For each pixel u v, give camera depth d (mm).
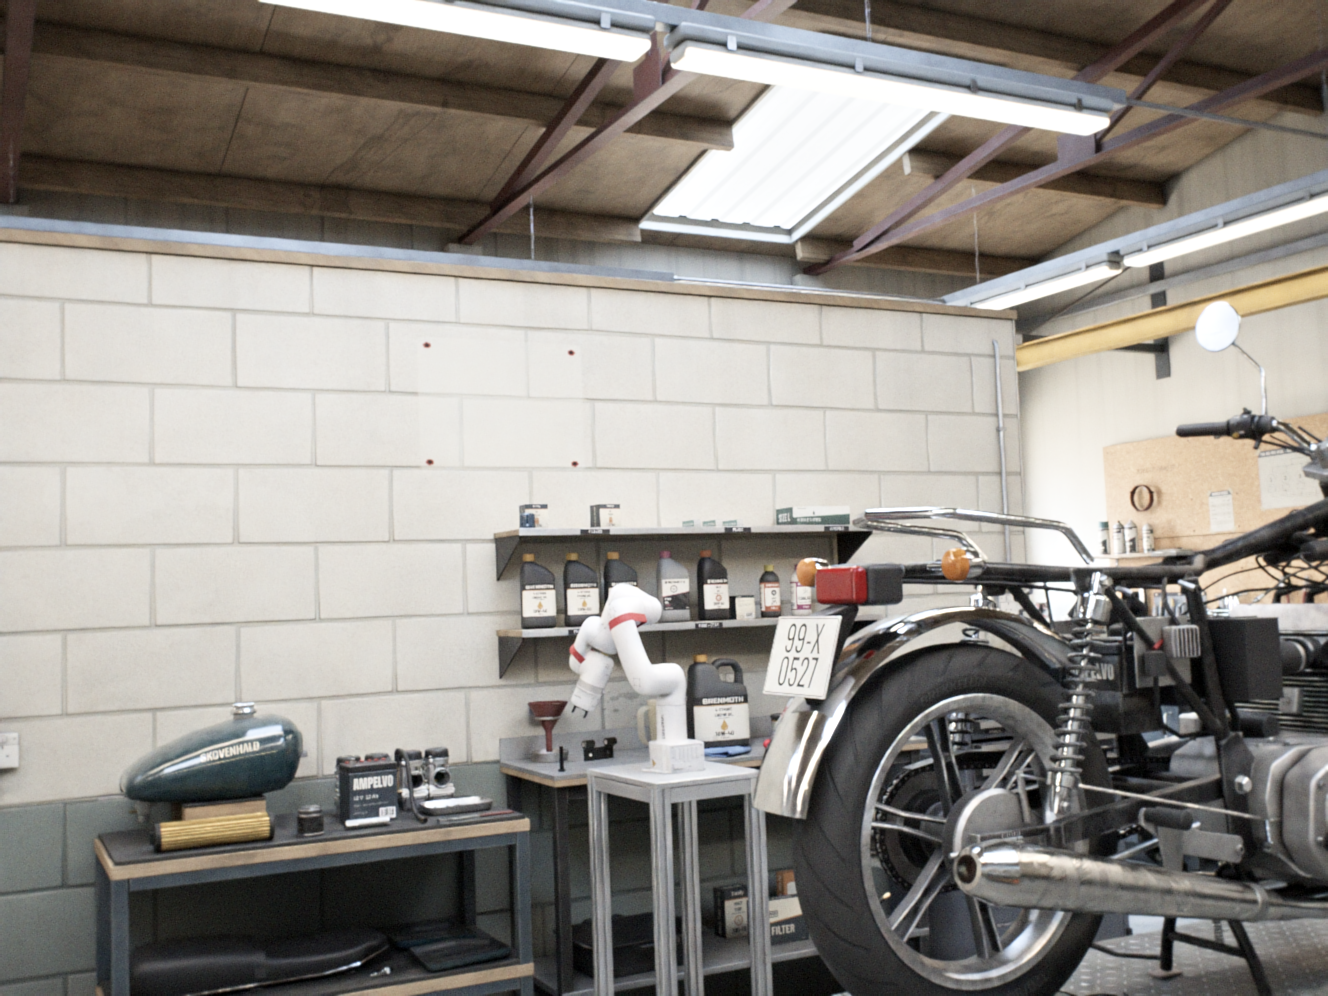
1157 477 7487
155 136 5781
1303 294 5587
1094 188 7250
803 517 4509
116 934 3166
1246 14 5884
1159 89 6445
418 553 4083
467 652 4128
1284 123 6804
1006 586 2506
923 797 2326
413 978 3476
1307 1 5840
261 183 6246
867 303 4902
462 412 4183
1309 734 2635
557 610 4276
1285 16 5939
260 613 3858
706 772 3552
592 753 4068
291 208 6282
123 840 3473
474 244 6992
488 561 4181
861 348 4894
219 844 3340
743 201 7243
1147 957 2631
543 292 4339
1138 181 7431
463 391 4189
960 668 2233
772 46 3562
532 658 4222
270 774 3512
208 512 3816
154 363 3782
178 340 3816
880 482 4885
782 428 4709
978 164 6530
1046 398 8311
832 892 2094
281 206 6259
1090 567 2306
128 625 3697
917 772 2344
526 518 4023
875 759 2145
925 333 5029
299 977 3455
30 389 3633
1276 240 6846
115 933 3165
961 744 2438
